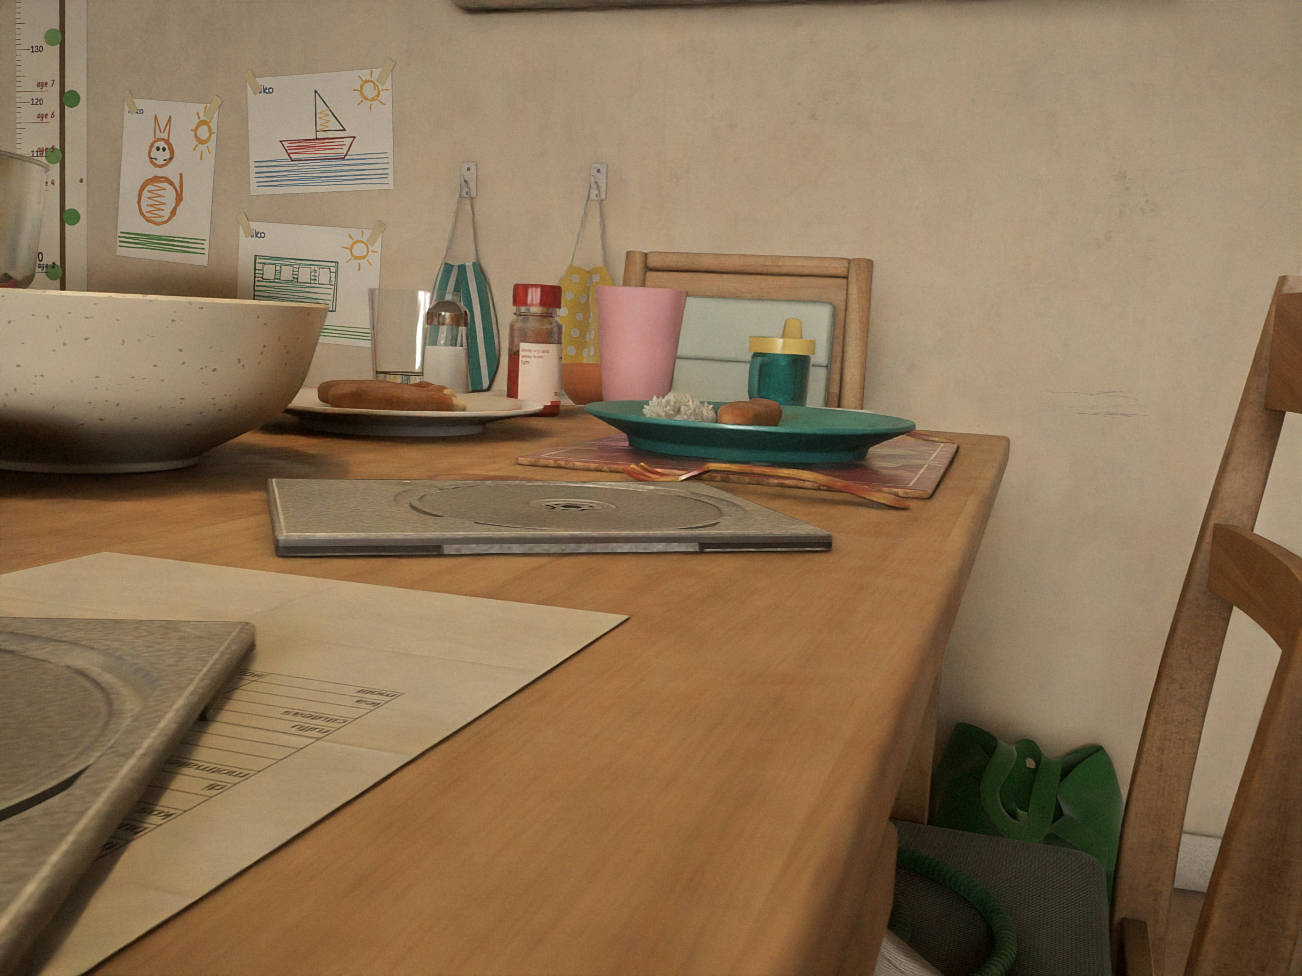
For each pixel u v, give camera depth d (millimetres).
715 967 153
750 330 1776
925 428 1994
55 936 150
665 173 2079
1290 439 1837
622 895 171
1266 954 521
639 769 219
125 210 2402
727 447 692
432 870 175
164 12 2334
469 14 2154
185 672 235
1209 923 529
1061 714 1975
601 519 454
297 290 2307
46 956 145
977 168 1931
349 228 2262
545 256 2156
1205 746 1915
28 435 509
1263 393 830
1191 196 1845
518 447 752
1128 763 1952
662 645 305
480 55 2155
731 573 399
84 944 149
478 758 221
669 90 2063
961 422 1976
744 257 1801
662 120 2071
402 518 428
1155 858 881
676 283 1831
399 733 229
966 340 1961
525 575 380
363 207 2251
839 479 583
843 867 191
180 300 499
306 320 565
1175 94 1837
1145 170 1860
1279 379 809
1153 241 1866
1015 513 1966
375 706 244
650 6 2058
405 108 2207
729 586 378
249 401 548
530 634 306
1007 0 1893
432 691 256
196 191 2350
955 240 1951
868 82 1967
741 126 2033
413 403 793
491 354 2183
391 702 247
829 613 349
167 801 193
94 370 493
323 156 2263
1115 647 1941
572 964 152
